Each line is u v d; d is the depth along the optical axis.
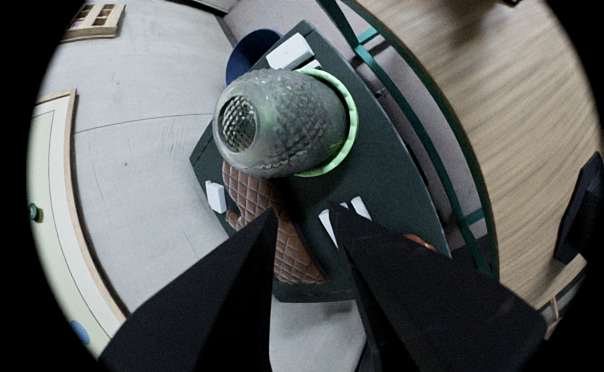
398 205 0.220
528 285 0.100
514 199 0.118
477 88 0.117
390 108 0.726
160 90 0.387
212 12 0.864
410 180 0.206
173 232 0.300
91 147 0.168
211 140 0.343
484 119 0.122
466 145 0.155
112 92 0.229
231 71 0.617
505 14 0.055
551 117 0.066
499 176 0.126
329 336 0.449
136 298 0.154
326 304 0.533
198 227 0.358
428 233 0.209
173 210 0.323
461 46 0.109
